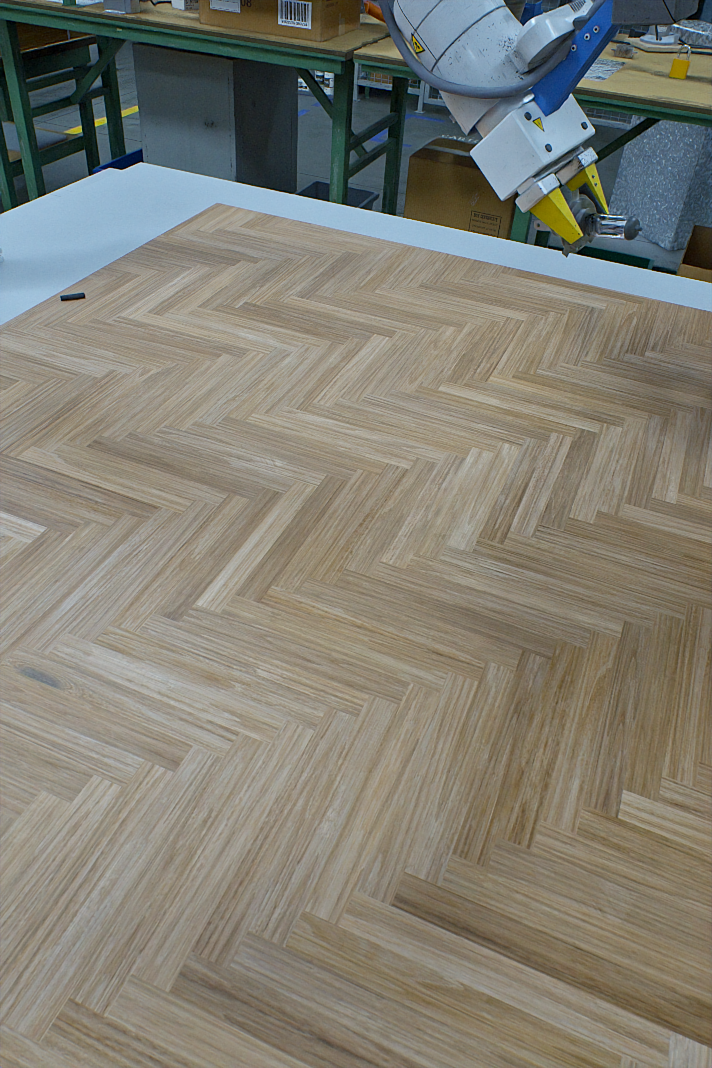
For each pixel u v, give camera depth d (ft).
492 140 1.950
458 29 1.892
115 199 4.305
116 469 2.512
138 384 2.900
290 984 1.420
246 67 9.301
